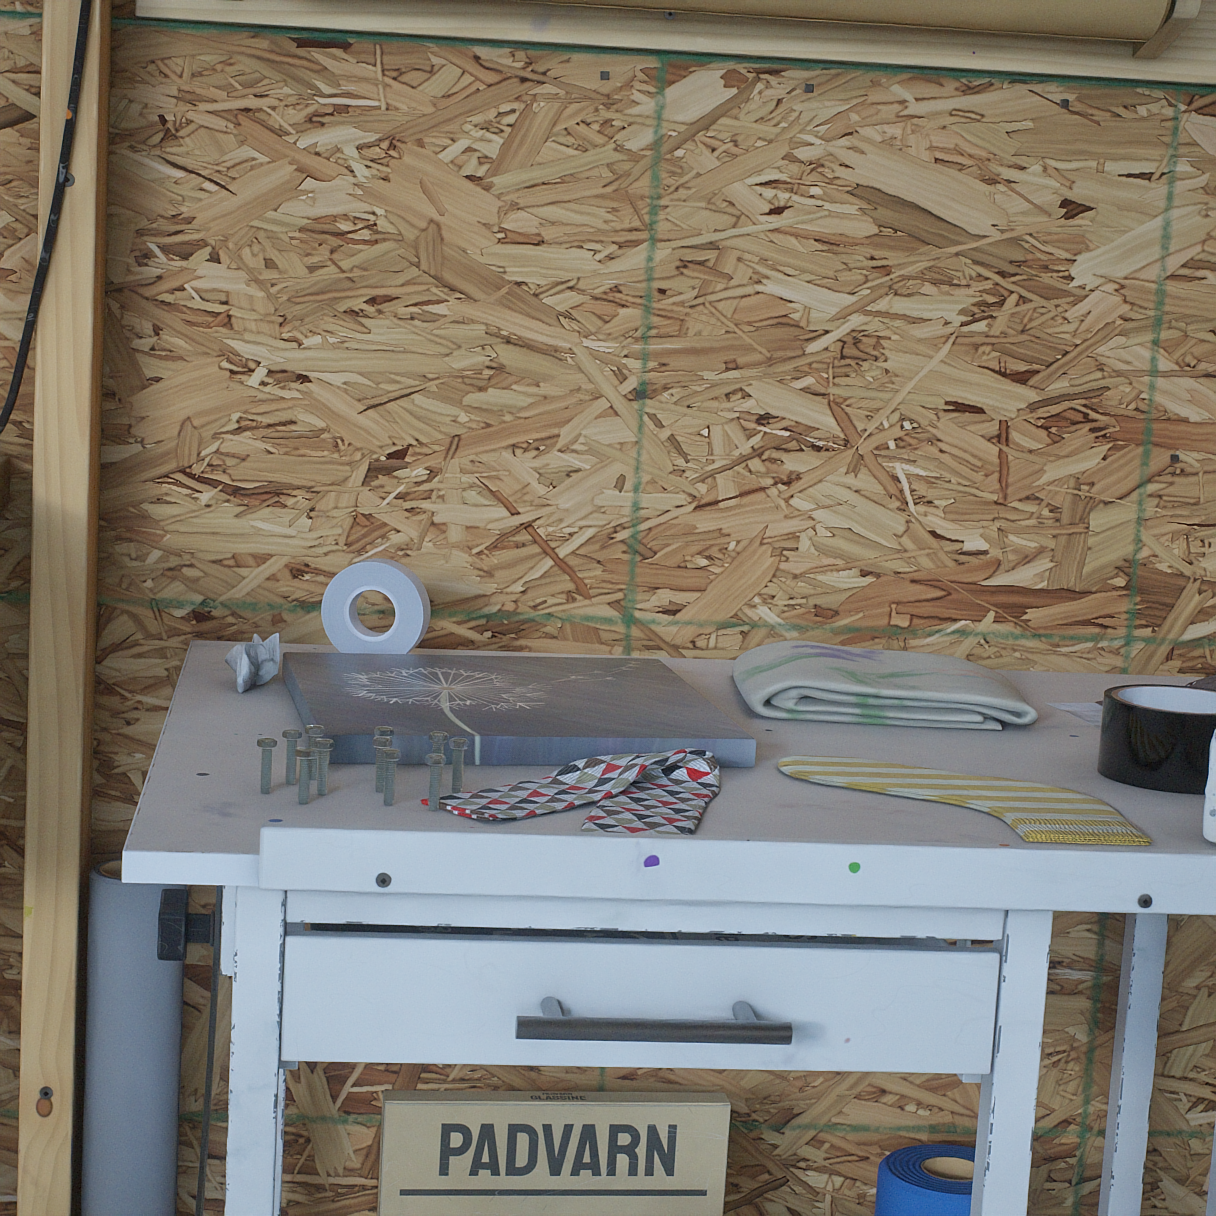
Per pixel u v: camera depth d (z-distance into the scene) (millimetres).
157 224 1834
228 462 1868
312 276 1851
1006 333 1909
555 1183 1794
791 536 1918
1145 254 1909
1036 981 1367
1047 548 1939
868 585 1931
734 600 1922
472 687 1620
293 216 1843
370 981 1331
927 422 1914
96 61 1726
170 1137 1868
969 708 1669
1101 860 1295
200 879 1263
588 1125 1790
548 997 1340
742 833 1360
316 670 1647
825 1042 1361
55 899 1819
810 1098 1995
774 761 1539
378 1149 1967
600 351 1881
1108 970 2001
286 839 1252
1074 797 1468
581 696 1611
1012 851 1290
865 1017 1361
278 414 1865
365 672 1649
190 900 1920
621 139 1857
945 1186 1790
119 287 1839
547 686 1637
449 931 1550
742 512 1912
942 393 1911
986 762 1570
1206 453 1939
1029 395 1918
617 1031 1303
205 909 1922
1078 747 1630
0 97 1809
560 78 1845
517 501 1893
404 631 1765
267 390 1862
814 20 1773
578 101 1849
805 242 1882
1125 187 1899
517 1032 1298
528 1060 1347
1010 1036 1371
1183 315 1920
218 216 1838
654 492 1903
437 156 1846
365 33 1827
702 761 1461
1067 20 1763
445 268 1860
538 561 1903
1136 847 1378
